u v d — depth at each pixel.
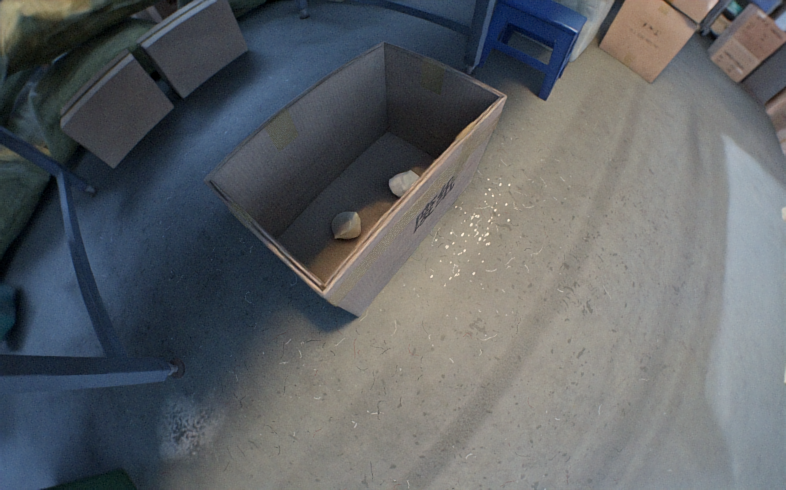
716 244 0.584
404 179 0.528
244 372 0.479
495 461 0.436
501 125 0.666
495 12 0.554
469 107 0.415
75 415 0.402
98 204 0.600
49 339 0.458
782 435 0.362
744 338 0.487
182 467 0.404
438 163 0.311
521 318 0.518
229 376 0.475
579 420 0.454
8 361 0.124
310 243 0.552
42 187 0.573
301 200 0.544
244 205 0.401
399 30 0.818
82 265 0.366
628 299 0.530
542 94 0.698
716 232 0.599
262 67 0.755
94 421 0.407
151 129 0.689
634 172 0.644
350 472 0.429
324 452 0.440
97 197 0.609
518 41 0.827
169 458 0.407
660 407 0.449
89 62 0.485
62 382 0.191
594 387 0.474
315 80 0.718
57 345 0.456
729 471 0.362
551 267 0.550
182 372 0.463
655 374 0.474
